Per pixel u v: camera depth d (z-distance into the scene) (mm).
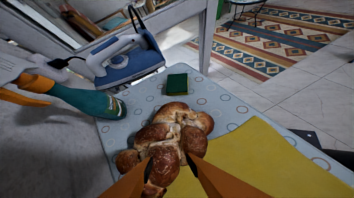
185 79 281
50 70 313
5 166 146
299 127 865
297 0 1725
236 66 1302
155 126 185
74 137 258
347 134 783
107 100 235
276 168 174
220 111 241
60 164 197
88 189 202
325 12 1454
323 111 886
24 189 145
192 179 189
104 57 279
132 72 335
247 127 212
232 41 1544
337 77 999
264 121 212
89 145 274
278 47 1316
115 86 365
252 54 1345
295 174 166
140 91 322
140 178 61
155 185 159
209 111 246
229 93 259
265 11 1747
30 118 213
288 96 1003
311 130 839
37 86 141
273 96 1032
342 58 1082
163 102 285
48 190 161
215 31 1752
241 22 1730
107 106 227
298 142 185
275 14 1654
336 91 941
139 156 187
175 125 196
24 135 187
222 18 1912
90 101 200
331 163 164
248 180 173
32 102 128
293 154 178
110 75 324
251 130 208
